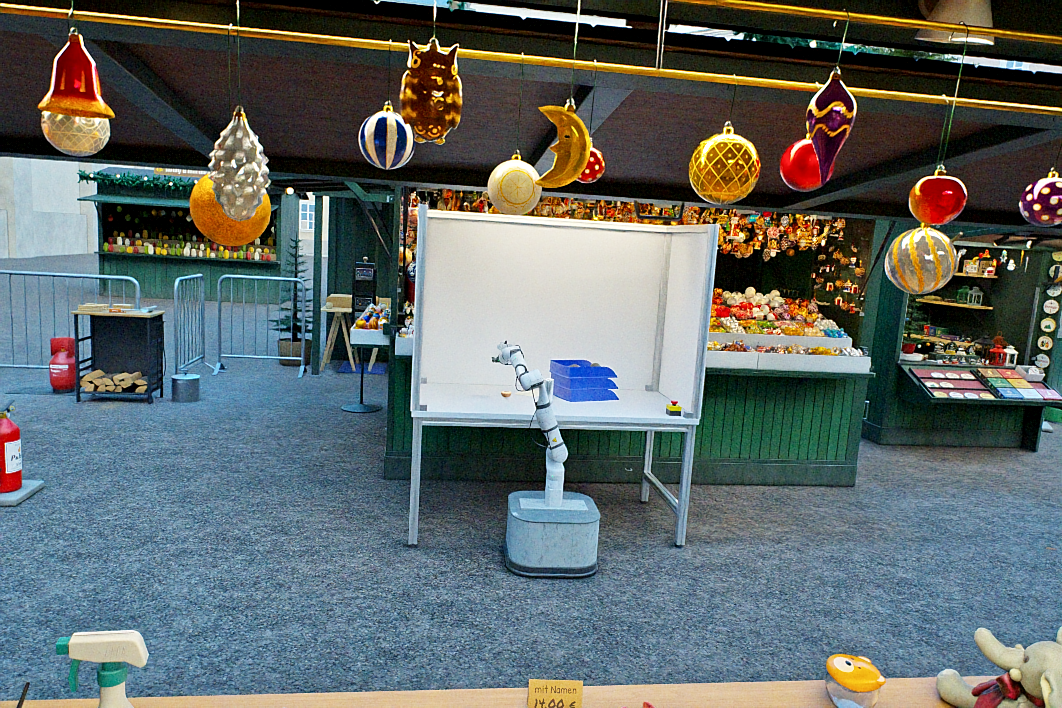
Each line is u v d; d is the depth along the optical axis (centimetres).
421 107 63.4
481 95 129.8
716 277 781.8
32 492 446.2
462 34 100.3
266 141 173.8
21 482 443.6
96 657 91.0
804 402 550.4
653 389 487.9
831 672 131.1
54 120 73.2
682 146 159.7
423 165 193.1
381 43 78.6
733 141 82.8
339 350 972.4
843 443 559.7
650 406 441.5
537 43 101.8
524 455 526.1
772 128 142.2
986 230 586.7
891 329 690.2
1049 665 116.7
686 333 441.3
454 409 402.6
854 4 96.2
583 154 67.1
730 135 83.6
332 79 124.8
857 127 138.7
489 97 130.8
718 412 542.1
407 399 509.2
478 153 175.9
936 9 92.7
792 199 206.2
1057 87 112.5
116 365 702.4
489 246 462.9
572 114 66.8
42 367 723.8
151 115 140.0
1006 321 747.0
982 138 136.4
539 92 126.5
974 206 214.8
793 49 106.0
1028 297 721.1
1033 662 118.5
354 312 691.6
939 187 70.9
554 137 143.9
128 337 700.0
